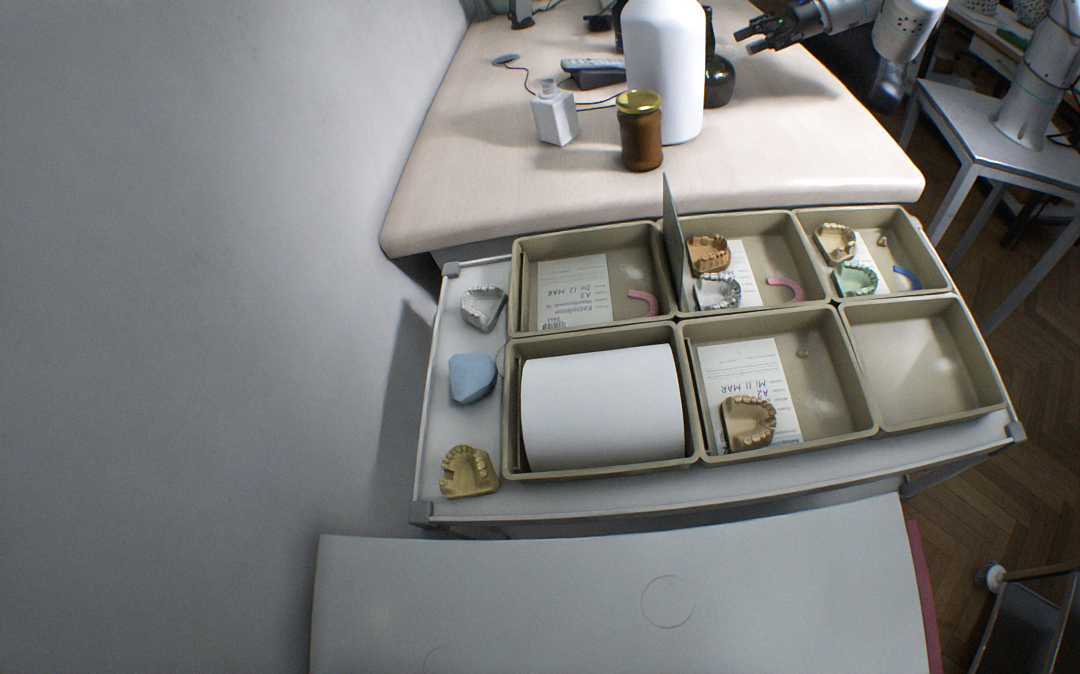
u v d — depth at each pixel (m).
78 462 0.189
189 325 0.318
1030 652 0.664
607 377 0.472
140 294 0.262
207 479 0.317
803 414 0.478
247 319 0.398
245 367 0.390
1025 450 1.103
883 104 0.777
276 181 0.445
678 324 0.514
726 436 0.475
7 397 0.140
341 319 0.582
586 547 0.402
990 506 1.053
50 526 0.155
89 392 0.207
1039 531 0.950
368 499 0.590
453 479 0.489
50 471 0.165
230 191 0.370
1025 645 0.680
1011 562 0.937
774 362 0.517
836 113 0.708
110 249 0.229
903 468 0.415
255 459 0.387
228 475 0.345
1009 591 0.776
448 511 0.490
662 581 0.374
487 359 0.552
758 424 0.470
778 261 0.596
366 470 0.599
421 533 0.731
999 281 1.471
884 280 0.551
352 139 0.618
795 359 0.515
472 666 0.353
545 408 0.466
